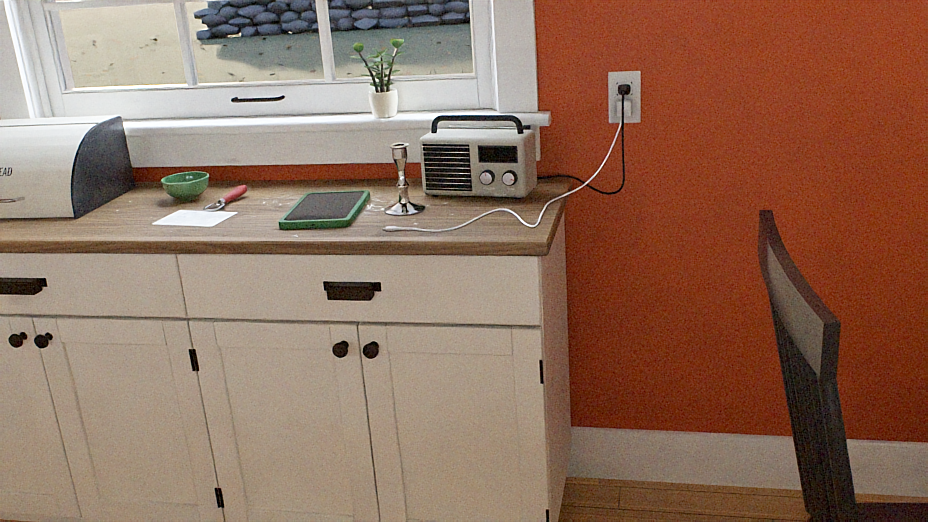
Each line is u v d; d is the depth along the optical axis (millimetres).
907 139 1939
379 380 1876
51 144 2090
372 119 2122
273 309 1869
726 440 2250
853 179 1990
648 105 2025
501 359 1814
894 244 2020
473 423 1878
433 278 1771
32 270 1960
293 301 1853
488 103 2144
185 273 1883
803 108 1960
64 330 1997
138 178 2354
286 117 2223
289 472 2019
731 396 2225
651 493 2284
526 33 2008
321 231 1837
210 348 1935
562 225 2099
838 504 1066
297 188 2175
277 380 1941
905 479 2189
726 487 2286
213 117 2294
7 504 2214
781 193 2032
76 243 1891
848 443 2188
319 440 1972
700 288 2146
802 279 1079
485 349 1801
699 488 2290
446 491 1950
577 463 2360
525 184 1935
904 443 2166
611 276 2181
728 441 2250
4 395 2111
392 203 1995
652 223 2116
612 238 2148
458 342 1808
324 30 2166
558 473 2055
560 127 2083
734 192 2053
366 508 1996
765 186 2034
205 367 1954
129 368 2010
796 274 1095
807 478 1313
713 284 2136
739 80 1968
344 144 2188
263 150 2237
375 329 1836
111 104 2347
